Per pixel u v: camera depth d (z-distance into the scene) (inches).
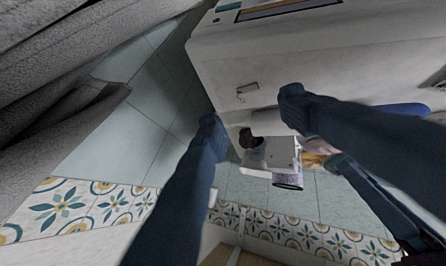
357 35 4.69
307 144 11.84
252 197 22.02
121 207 13.05
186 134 23.04
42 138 5.10
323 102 2.80
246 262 15.20
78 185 9.87
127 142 13.23
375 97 6.80
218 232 20.47
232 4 7.31
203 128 4.08
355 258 15.97
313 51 5.43
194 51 6.53
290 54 5.72
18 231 7.54
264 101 8.77
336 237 17.29
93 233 11.03
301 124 3.15
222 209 22.00
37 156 4.88
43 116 6.36
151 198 16.57
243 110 10.18
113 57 11.52
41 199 8.25
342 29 4.62
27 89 4.96
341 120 2.14
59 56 5.30
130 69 13.00
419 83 5.73
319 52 5.42
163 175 18.38
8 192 4.48
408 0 4.37
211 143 3.33
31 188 5.42
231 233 20.04
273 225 19.39
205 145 3.21
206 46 6.19
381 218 5.70
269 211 20.41
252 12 6.30
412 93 6.20
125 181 13.31
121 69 12.21
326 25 4.66
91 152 10.52
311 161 16.23
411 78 5.61
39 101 5.93
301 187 11.27
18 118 5.37
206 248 19.74
